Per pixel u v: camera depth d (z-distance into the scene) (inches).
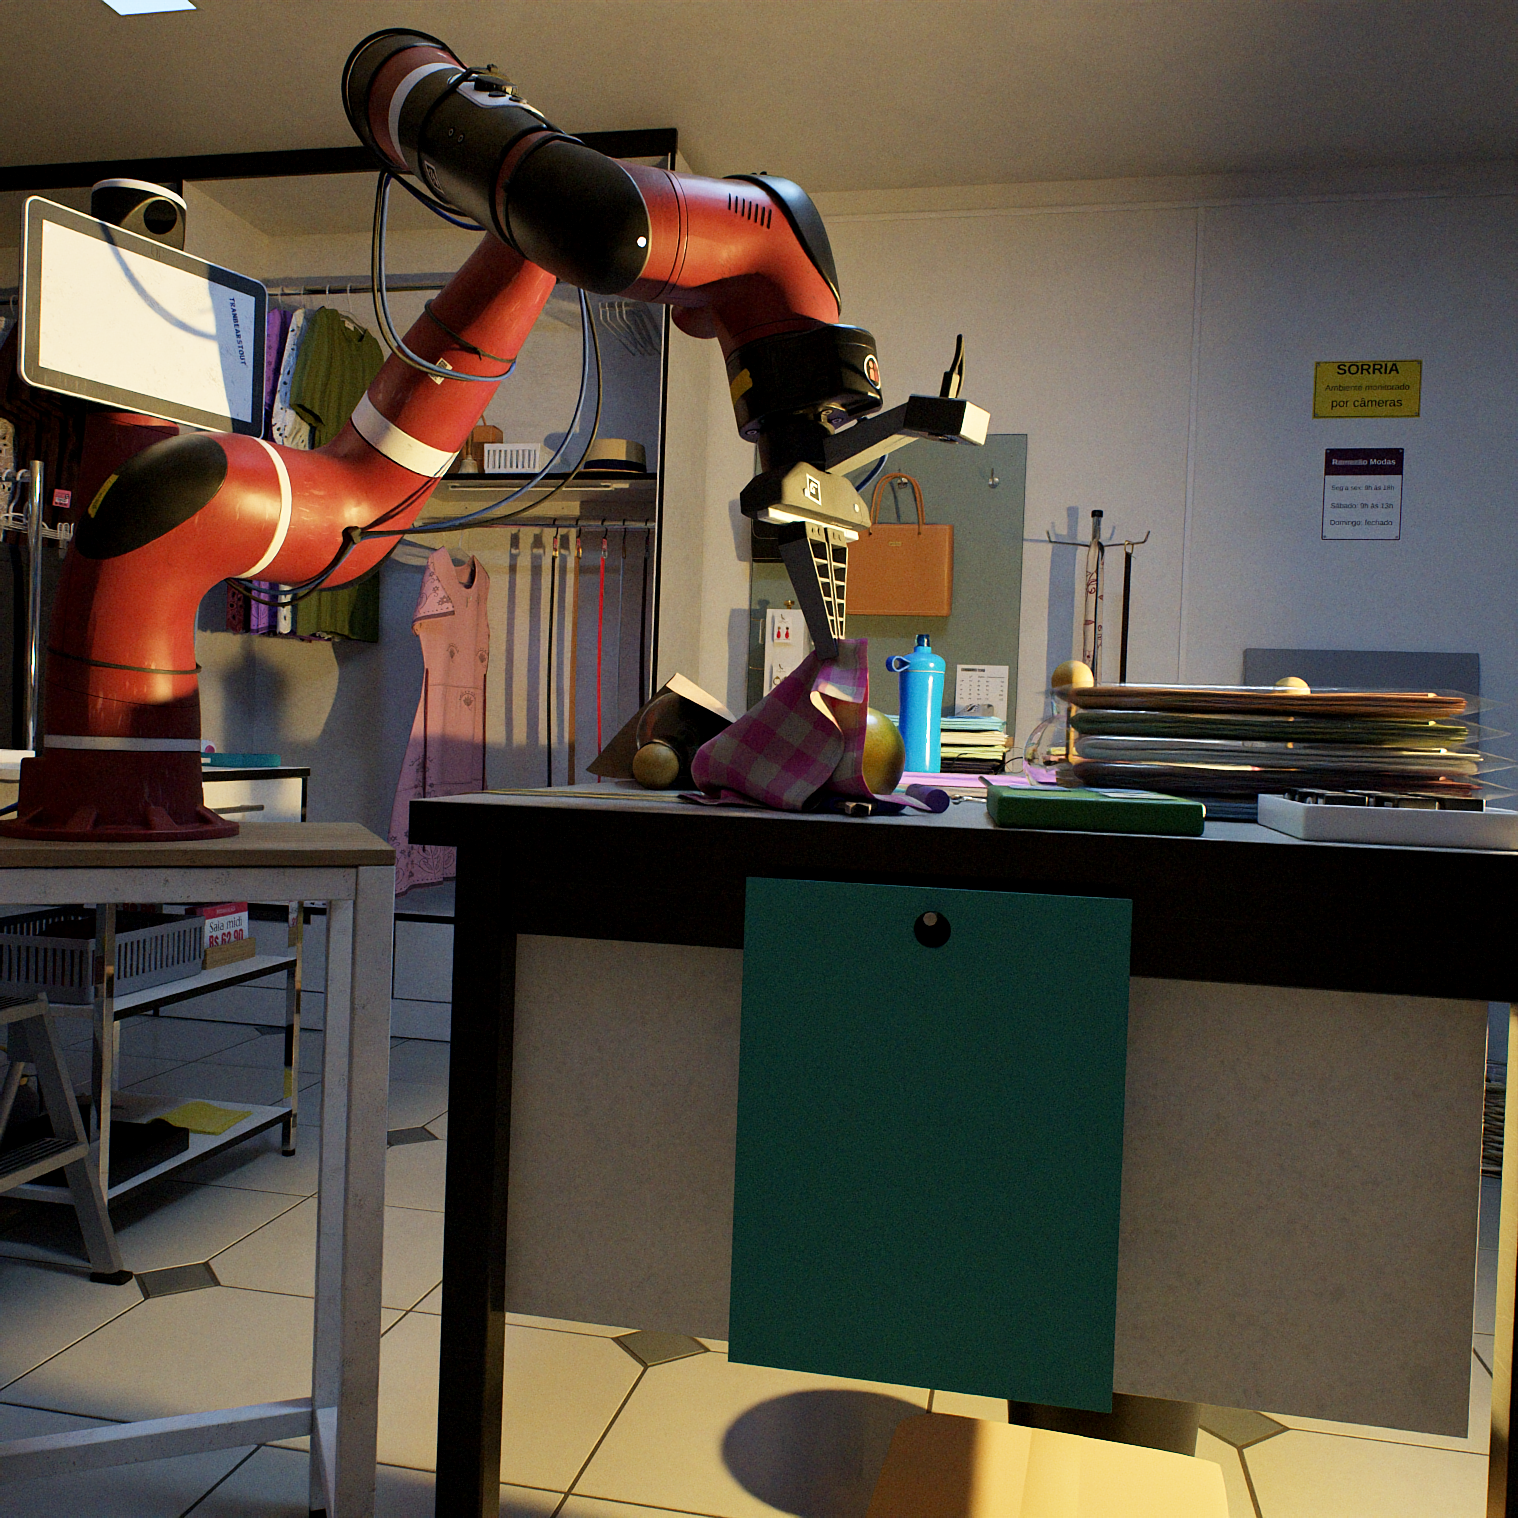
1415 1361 32.16
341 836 52.38
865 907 31.84
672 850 33.65
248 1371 72.49
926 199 155.50
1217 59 124.30
